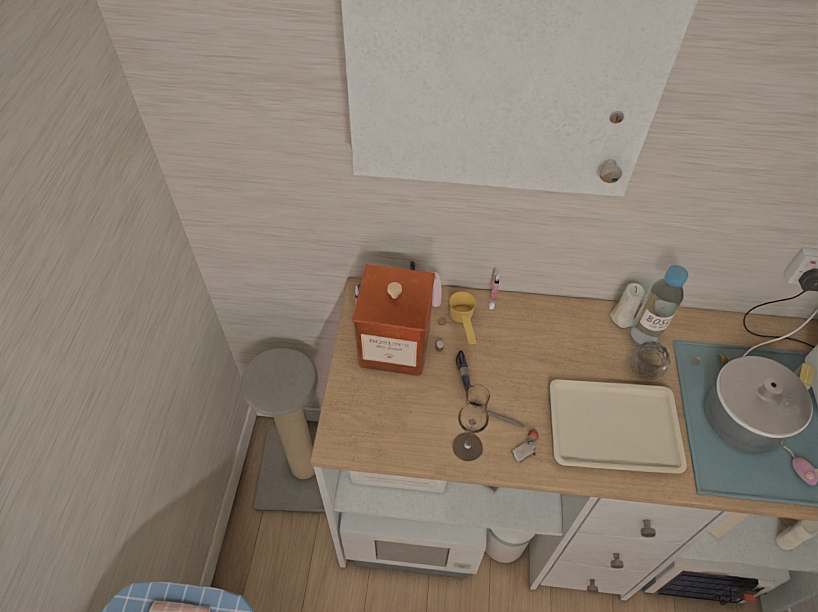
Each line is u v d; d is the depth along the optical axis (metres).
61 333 1.134
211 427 1.949
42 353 1.085
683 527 1.486
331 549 2.122
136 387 1.437
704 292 1.592
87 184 1.171
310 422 2.388
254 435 2.356
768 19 1.045
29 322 1.043
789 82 1.127
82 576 1.281
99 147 1.199
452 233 1.522
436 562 2.047
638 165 1.305
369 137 1.056
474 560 1.860
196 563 1.928
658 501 1.352
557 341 1.575
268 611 2.012
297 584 2.058
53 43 1.038
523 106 0.978
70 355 1.168
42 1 1.002
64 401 1.162
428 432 1.432
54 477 1.153
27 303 1.034
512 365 1.534
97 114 1.183
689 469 1.386
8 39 0.936
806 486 1.364
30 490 1.087
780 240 1.426
